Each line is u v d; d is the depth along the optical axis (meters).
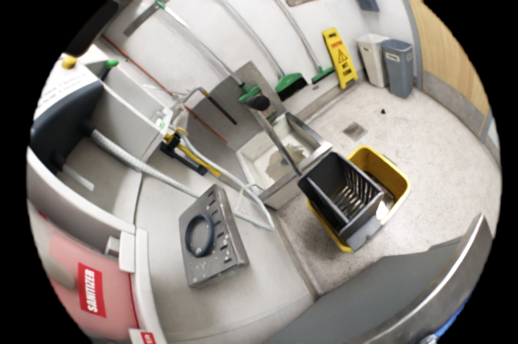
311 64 1.083
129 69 0.522
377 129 1.037
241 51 0.857
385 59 0.784
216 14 0.577
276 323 0.351
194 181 0.585
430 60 0.428
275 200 1.112
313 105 1.392
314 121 1.447
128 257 0.098
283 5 0.597
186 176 0.556
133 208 0.260
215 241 0.274
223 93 1.039
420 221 0.596
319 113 1.458
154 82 0.754
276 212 1.221
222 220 0.289
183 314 0.192
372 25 0.718
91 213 0.081
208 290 0.295
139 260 0.108
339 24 0.802
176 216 0.386
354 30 0.855
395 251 0.630
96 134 0.164
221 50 0.803
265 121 0.401
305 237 1.012
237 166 1.214
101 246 0.108
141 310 0.069
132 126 0.251
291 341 0.177
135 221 0.254
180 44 0.653
